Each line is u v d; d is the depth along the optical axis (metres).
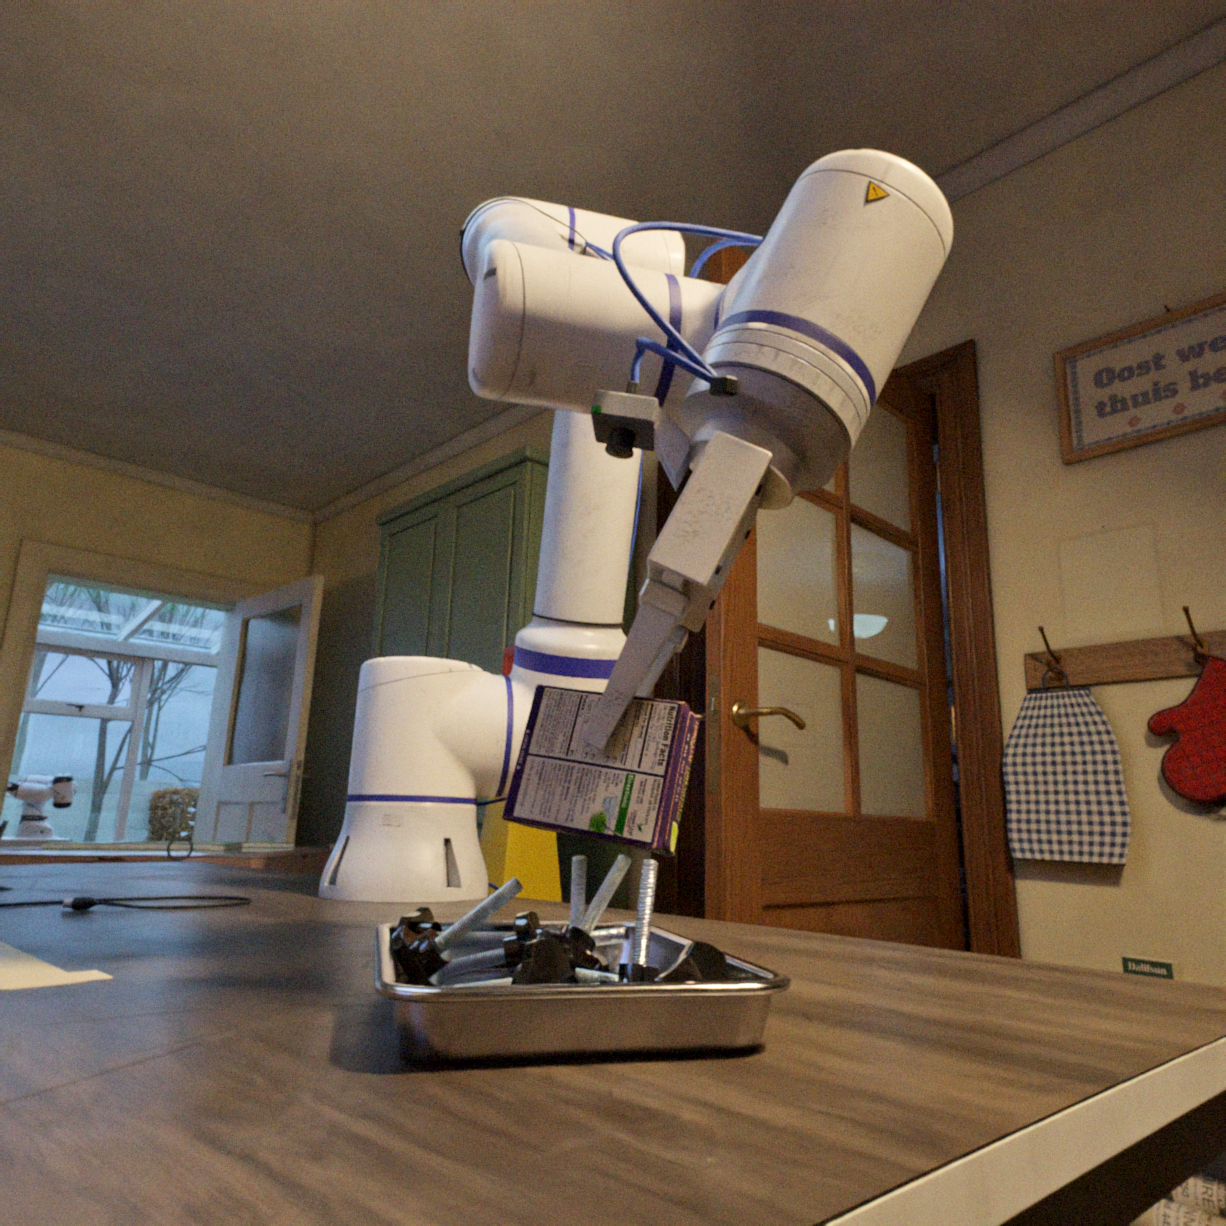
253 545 5.272
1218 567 1.953
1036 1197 0.280
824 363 0.458
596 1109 0.281
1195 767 1.873
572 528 1.107
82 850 3.223
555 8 2.104
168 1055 0.338
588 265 0.568
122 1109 0.276
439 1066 0.327
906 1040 0.390
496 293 0.541
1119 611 2.078
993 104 2.346
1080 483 2.194
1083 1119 0.312
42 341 3.638
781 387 0.455
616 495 1.111
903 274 0.481
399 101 2.379
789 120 2.404
